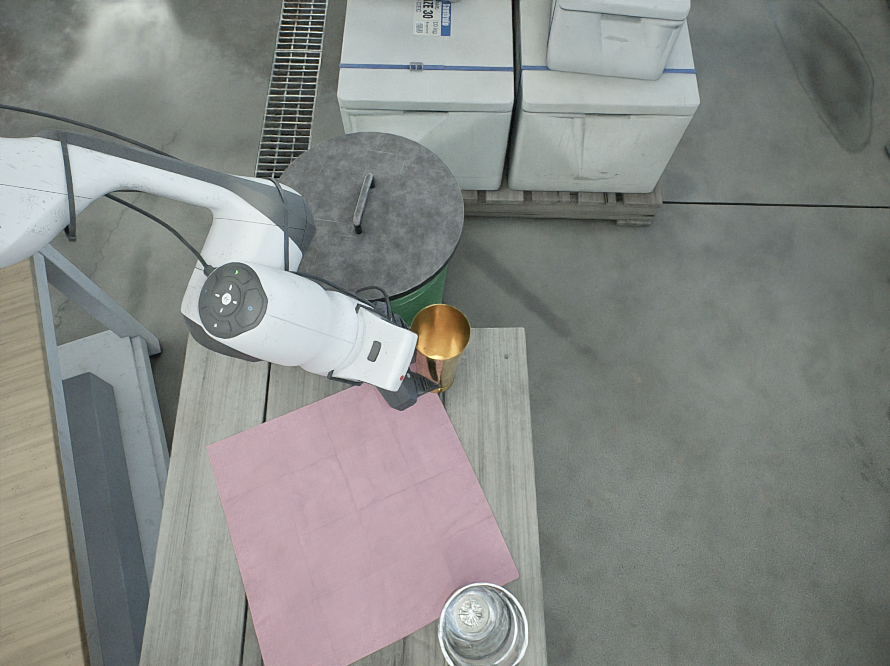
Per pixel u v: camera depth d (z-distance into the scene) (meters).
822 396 1.540
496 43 1.391
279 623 0.742
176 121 1.843
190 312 0.616
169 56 1.937
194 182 0.585
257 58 1.936
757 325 1.610
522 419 0.840
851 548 1.408
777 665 1.319
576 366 1.566
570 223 1.721
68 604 0.838
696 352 1.581
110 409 1.330
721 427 1.510
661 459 1.480
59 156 0.516
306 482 0.806
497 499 0.800
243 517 0.789
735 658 1.323
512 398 0.850
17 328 0.986
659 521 1.427
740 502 1.444
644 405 1.529
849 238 1.709
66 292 1.208
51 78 1.901
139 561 1.227
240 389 0.853
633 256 1.684
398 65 1.364
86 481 1.207
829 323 1.614
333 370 0.634
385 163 1.201
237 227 0.613
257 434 0.829
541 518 1.428
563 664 1.317
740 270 1.670
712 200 1.752
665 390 1.544
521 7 1.433
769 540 1.413
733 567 1.391
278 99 1.895
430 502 0.797
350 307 0.632
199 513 0.792
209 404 0.845
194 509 0.793
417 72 1.358
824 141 1.830
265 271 0.551
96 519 1.181
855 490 1.456
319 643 0.736
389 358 0.627
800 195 1.760
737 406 1.529
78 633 0.825
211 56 1.938
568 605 1.360
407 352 0.629
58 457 0.917
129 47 1.950
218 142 1.816
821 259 1.684
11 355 0.969
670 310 1.625
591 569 1.388
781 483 1.461
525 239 1.701
